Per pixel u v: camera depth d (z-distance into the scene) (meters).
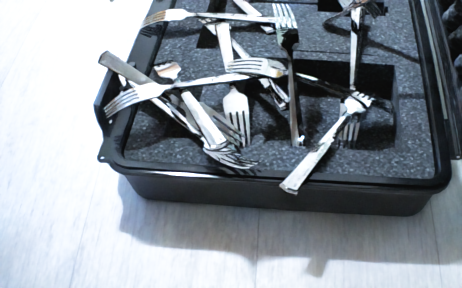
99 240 0.609
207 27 0.716
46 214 0.636
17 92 0.783
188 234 0.609
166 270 0.580
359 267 0.568
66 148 0.704
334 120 0.677
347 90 0.644
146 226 0.619
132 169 0.575
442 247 0.575
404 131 0.596
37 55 0.838
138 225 0.620
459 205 0.610
